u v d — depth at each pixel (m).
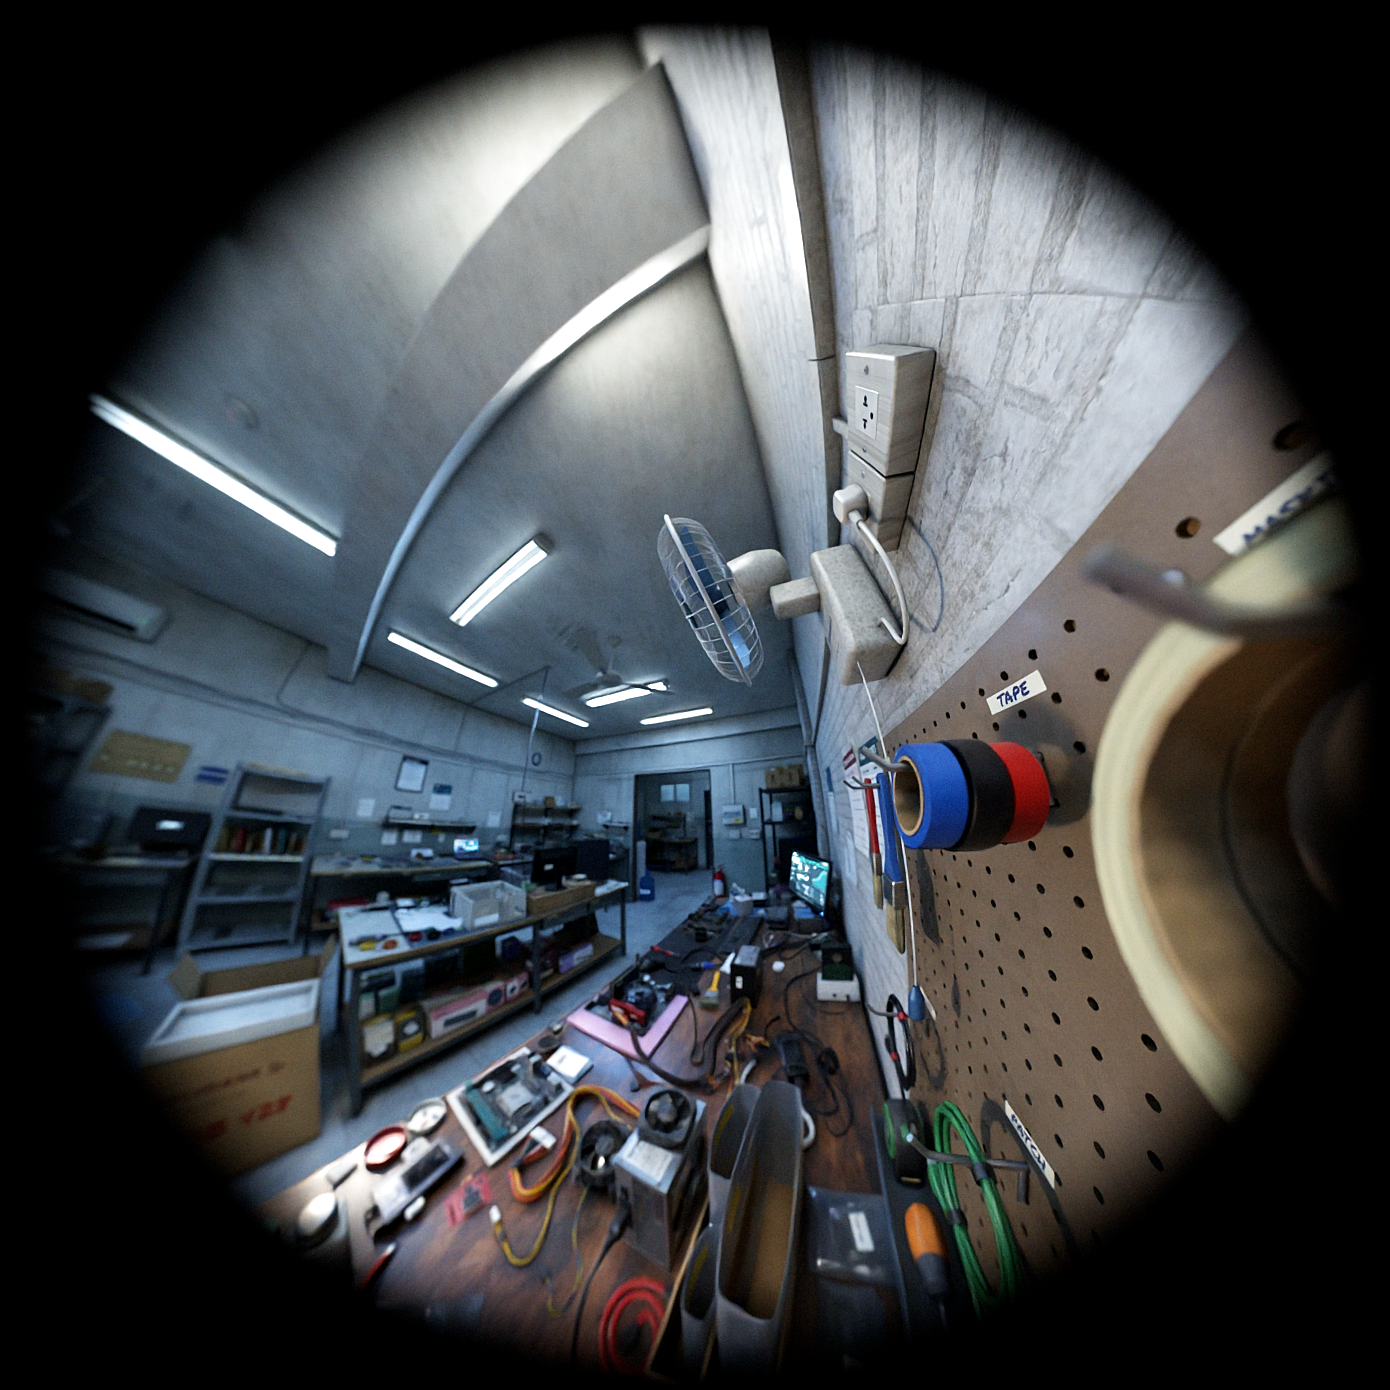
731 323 0.387
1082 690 0.057
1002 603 0.106
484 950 1.309
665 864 5.529
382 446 0.418
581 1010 0.505
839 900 1.095
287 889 0.886
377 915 0.828
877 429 0.128
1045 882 0.071
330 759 1.523
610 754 4.713
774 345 0.254
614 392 0.611
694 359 0.533
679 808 6.539
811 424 0.284
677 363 0.543
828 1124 0.198
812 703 1.553
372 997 0.610
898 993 0.281
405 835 2.053
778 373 0.300
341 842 1.451
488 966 1.281
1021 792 0.067
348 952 0.510
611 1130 0.188
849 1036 0.384
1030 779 0.067
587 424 0.700
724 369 0.561
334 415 0.368
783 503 0.756
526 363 0.374
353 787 1.679
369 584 0.871
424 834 2.256
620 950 2.072
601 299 0.287
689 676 2.706
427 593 1.322
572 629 1.896
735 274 0.218
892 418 0.109
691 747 4.072
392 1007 0.660
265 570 0.719
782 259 0.115
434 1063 0.548
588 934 1.980
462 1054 0.653
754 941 0.959
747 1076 0.323
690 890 4.101
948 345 0.061
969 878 0.135
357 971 0.484
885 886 0.227
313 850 1.211
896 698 0.306
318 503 0.594
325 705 1.537
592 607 1.692
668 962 0.812
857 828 0.645
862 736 0.513
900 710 0.299
